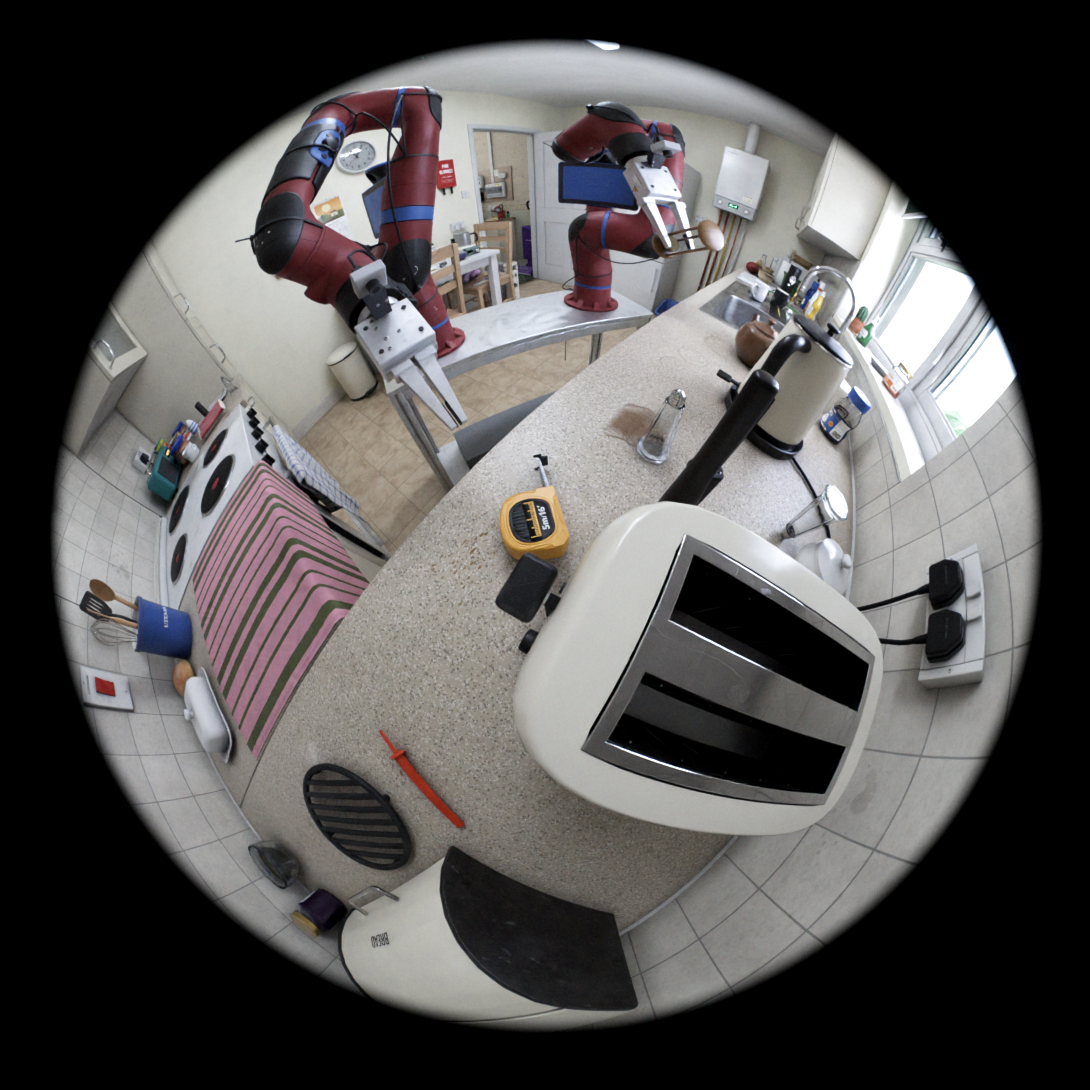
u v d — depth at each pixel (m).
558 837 0.192
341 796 0.181
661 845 0.176
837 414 0.346
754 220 0.847
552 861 0.176
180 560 0.299
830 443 0.395
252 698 0.227
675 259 1.629
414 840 0.179
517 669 0.270
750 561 0.113
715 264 1.544
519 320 0.746
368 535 1.048
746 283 0.844
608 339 1.911
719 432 0.163
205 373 0.481
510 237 1.346
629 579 0.112
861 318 0.410
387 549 1.280
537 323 0.734
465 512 0.335
